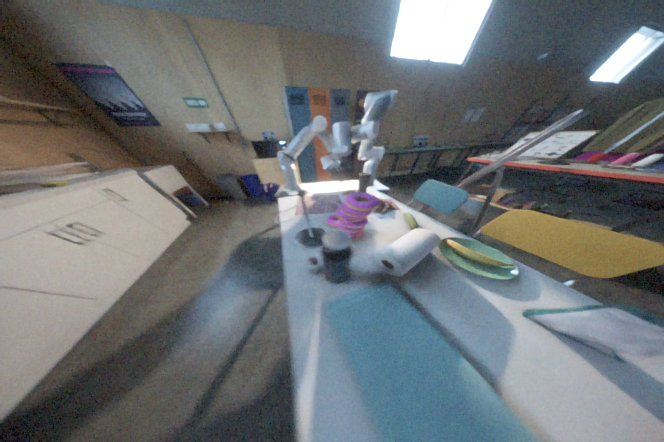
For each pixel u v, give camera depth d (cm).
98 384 62.9
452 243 46.9
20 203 68.6
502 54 222.4
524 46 222.7
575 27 222.9
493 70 235.5
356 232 49.2
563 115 365.1
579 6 204.2
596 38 244.5
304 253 48.6
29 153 109.5
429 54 199.6
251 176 248.6
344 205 41.6
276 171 221.1
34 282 67.2
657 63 324.7
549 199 213.9
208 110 176.6
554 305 32.0
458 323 29.5
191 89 160.2
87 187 95.0
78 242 83.9
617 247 46.7
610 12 220.9
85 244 86.4
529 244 62.9
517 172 354.5
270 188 206.8
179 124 178.6
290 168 112.4
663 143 144.8
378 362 23.6
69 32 118.8
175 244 146.7
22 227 68.5
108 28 122.1
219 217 194.9
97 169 142.0
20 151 106.0
